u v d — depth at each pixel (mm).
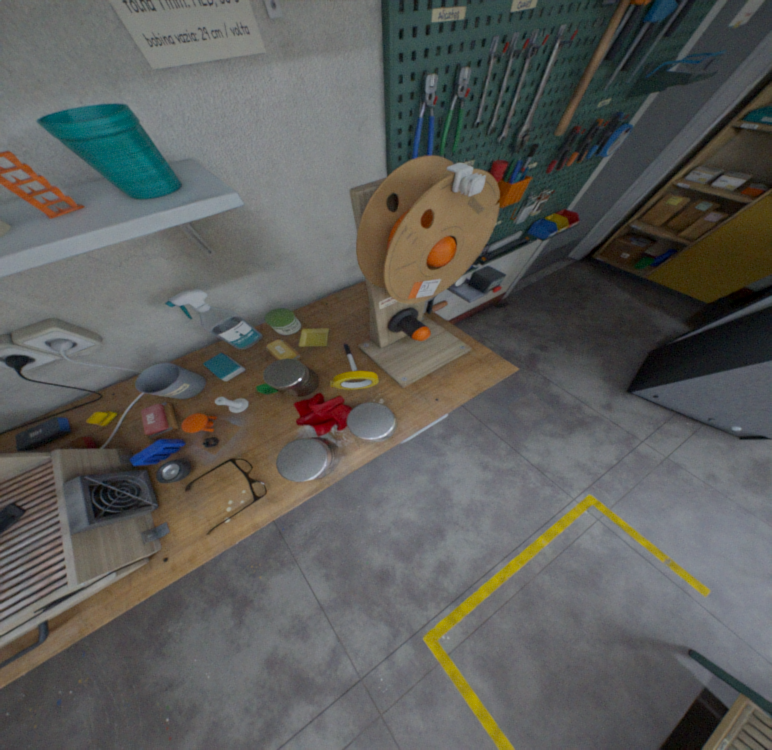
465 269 377
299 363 520
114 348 582
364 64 393
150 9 267
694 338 1316
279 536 1158
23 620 339
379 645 952
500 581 1034
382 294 430
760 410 1059
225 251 526
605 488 1197
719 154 1432
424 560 1084
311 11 324
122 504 440
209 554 440
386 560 1090
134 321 552
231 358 667
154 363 682
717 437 1297
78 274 429
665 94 980
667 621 948
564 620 964
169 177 302
